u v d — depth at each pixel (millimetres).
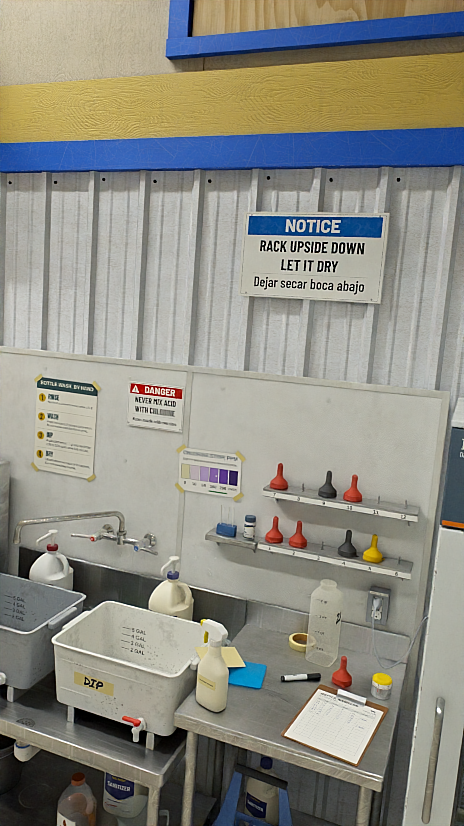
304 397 2288
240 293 2334
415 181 2100
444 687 1568
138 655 2383
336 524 2297
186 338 2438
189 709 1892
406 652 2240
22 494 2792
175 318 2466
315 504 2216
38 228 2645
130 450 2571
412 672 2254
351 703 1976
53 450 2704
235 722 1847
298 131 2195
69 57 2487
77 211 2566
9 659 2179
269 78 2211
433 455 2149
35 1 2514
